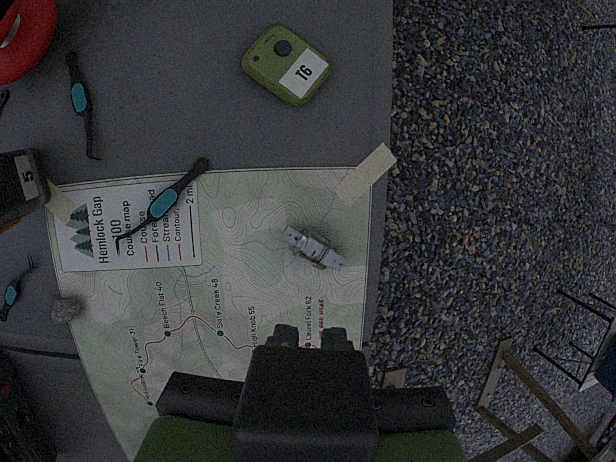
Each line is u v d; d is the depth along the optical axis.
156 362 0.327
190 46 0.260
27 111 0.222
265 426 0.064
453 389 1.584
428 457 0.076
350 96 0.312
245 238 0.320
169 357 0.329
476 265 1.382
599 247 1.719
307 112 0.306
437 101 1.128
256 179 0.309
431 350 1.426
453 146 1.197
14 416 0.234
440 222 1.273
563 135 1.362
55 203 0.256
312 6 0.277
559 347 1.866
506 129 1.255
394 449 0.080
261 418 0.066
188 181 0.288
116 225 0.282
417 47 1.065
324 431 0.064
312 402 0.072
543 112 1.285
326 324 0.368
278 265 0.336
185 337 0.329
